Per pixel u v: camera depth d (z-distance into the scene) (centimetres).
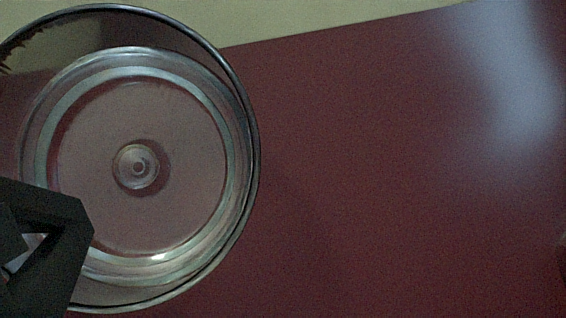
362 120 44.7
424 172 44.6
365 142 44.7
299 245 44.6
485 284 44.5
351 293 44.5
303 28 44.9
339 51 44.8
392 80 44.7
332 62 44.8
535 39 44.8
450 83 44.7
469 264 44.5
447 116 44.7
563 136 44.7
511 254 44.5
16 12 44.9
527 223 44.6
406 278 44.5
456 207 44.6
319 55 44.8
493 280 44.5
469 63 44.8
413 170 44.6
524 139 44.7
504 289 44.5
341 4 44.9
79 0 44.9
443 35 44.8
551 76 44.7
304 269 44.5
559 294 44.5
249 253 44.6
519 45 44.8
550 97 44.7
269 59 44.8
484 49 44.8
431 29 44.8
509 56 44.8
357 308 44.5
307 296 44.5
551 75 44.7
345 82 44.7
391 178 44.6
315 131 44.7
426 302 44.5
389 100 44.7
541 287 44.5
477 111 44.7
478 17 44.8
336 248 44.6
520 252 44.5
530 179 44.6
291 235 44.6
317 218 44.6
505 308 44.5
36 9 44.9
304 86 44.7
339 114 44.7
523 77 44.7
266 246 44.6
